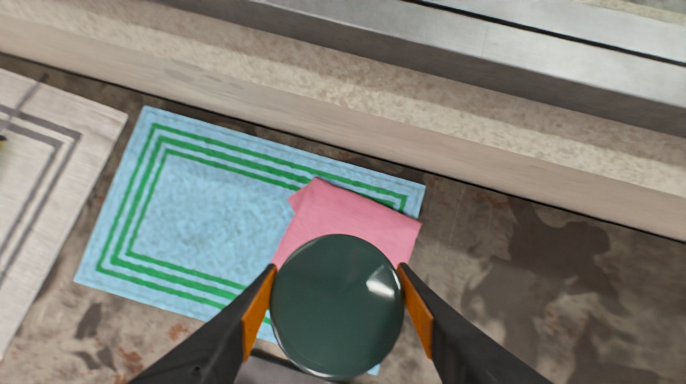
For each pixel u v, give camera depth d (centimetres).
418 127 30.1
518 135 29.6
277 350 41.3
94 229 44.1
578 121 29.7
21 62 48.1
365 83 30.7
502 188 42.8
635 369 40.2
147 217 43.8
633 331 40.8
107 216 43.9
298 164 44.5
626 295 41.5
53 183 45.1
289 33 30.6
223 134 45.4
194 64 31.3
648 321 41.0
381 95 30.5
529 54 26.0
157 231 43.4
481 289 41.9
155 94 47.1
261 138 45.6
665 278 41.7
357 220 42.7
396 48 28.0
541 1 26.7
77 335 42.0
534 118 29.8
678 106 25.2
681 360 40.2
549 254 42.4
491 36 26.3
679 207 31.3
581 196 36.5
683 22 31.0
